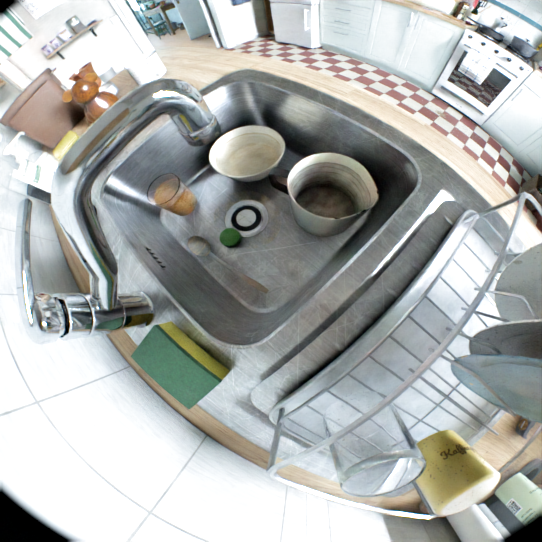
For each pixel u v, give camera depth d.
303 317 0.212
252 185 0.428
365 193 0.326
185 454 0.137
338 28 1.152
